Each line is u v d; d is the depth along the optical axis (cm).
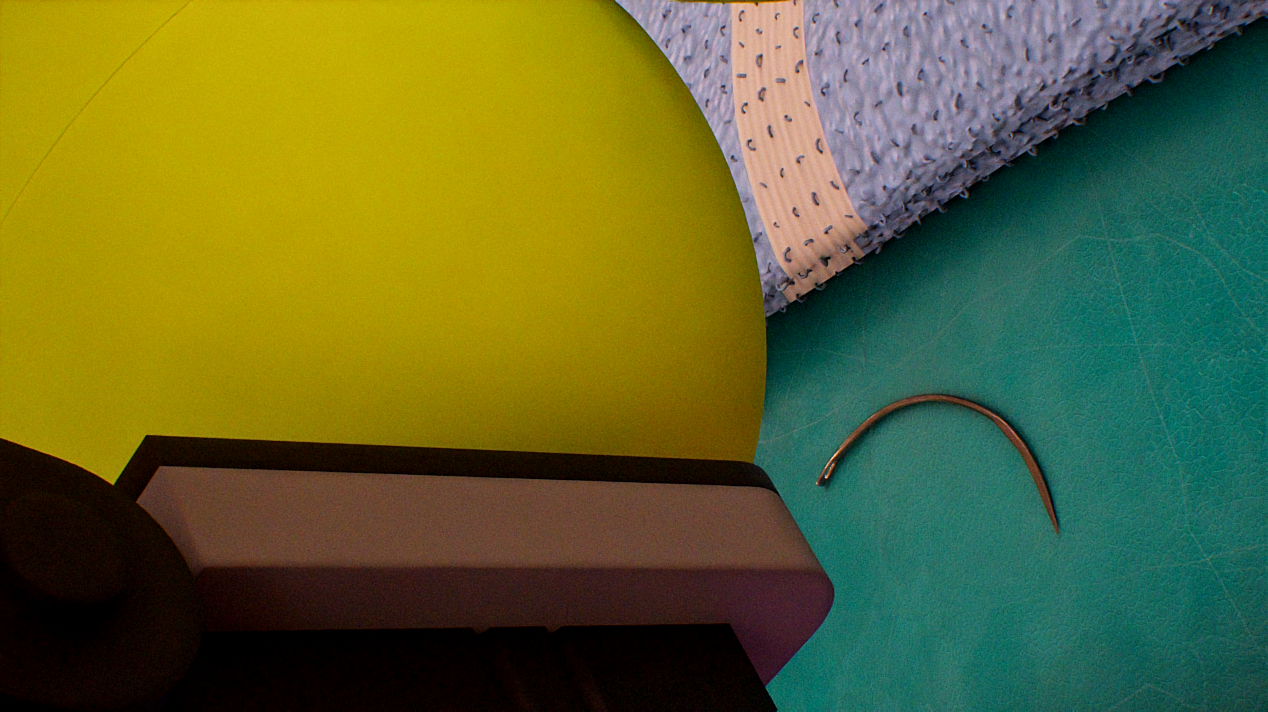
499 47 13.3
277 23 12.9
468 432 12.7
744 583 11.9
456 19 13.2
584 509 11.5
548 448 13.0
